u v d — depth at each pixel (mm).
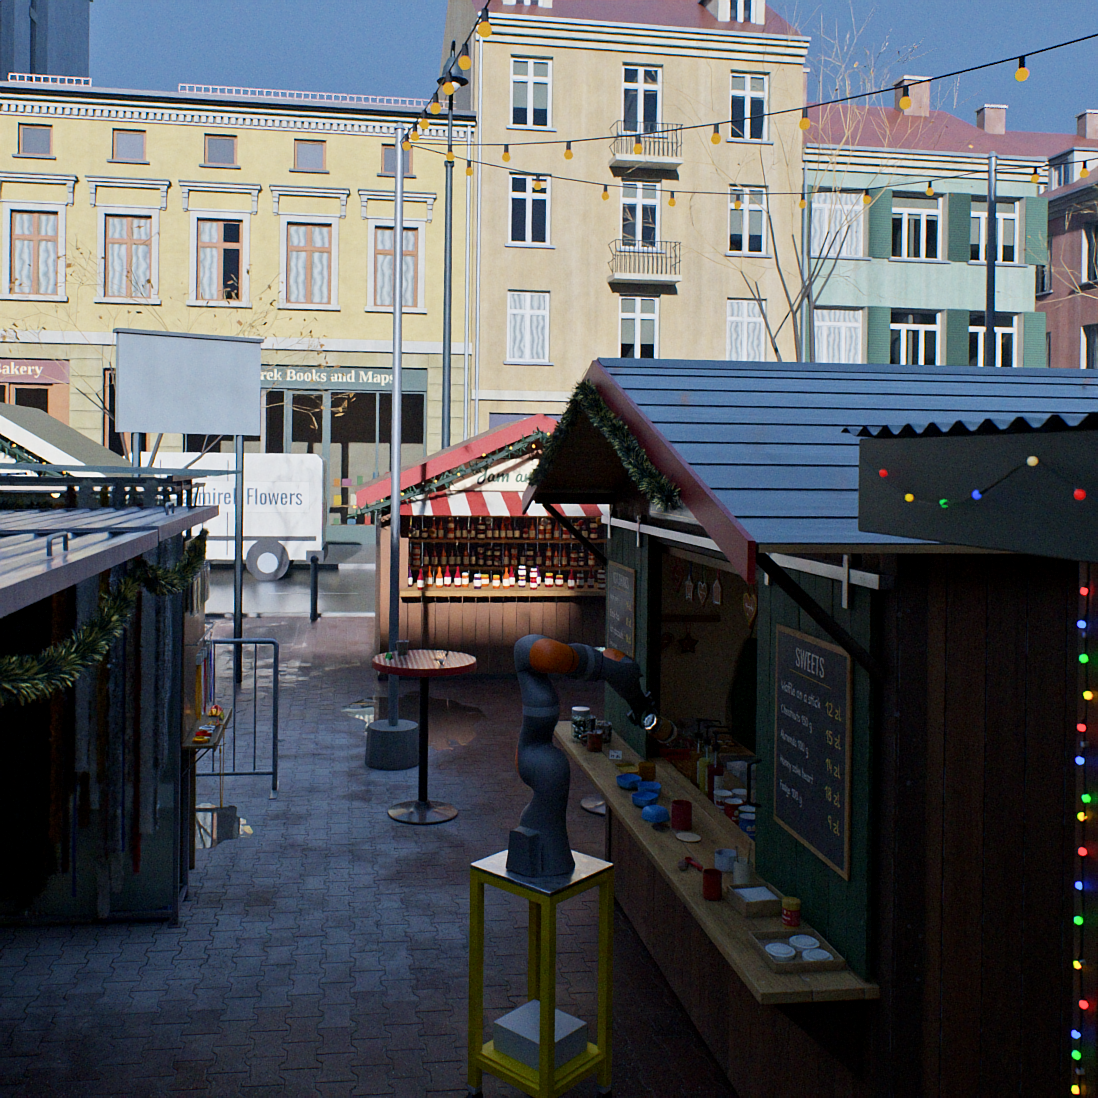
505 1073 3886
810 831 3358
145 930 5498
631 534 5535
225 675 11990
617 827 5926
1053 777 3013
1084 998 1896
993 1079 2998
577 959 5234
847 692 3124
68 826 5470
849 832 3114
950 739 2976
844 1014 3116
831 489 3135
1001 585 2991
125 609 2890
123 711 5317
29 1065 4265
